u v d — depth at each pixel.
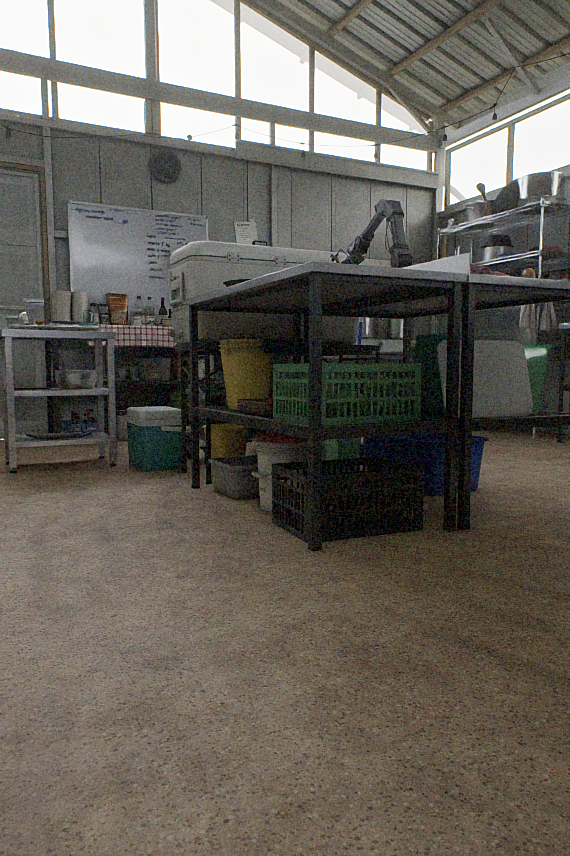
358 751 0.980
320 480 2.022
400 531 2.261
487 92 6.393
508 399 2.419
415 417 2.262
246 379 2.818
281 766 0.944
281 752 0.977
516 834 0.812
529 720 1.068
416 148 6.638
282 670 1.237
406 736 1.020
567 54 5.616
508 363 2.451
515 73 5.912
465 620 1.481
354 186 6.400
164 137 5.454
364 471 2.559
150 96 5.405
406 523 2.369
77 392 3.662
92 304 5.192
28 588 1.701
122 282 5.409
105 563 1.912
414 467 2.334
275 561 1.926
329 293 2.527
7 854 0.782
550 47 5.568
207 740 1.009
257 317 3.246
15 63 4.946
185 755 0.971
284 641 1.367
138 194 5.474
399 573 1.815
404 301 2.624
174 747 0.991
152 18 5.370
